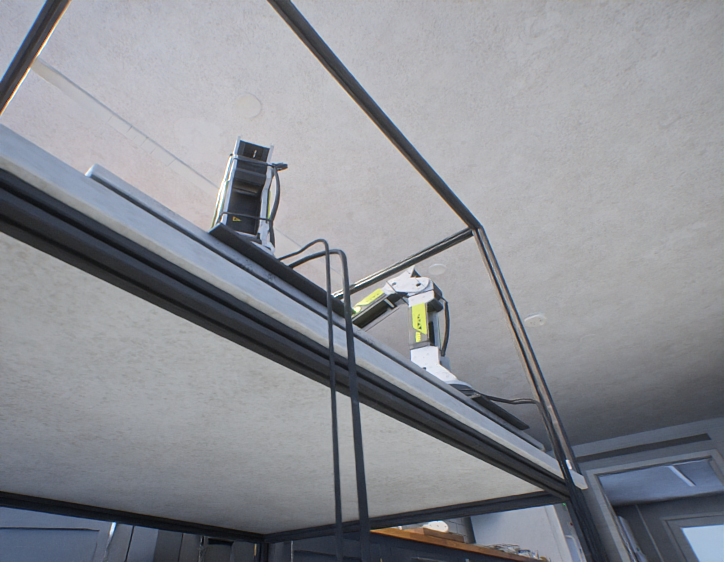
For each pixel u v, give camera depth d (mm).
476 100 1587
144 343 462
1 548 1235
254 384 541
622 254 2246
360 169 1825
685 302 2582
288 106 1603
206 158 1780
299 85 1541
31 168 288
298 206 1988
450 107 1608
